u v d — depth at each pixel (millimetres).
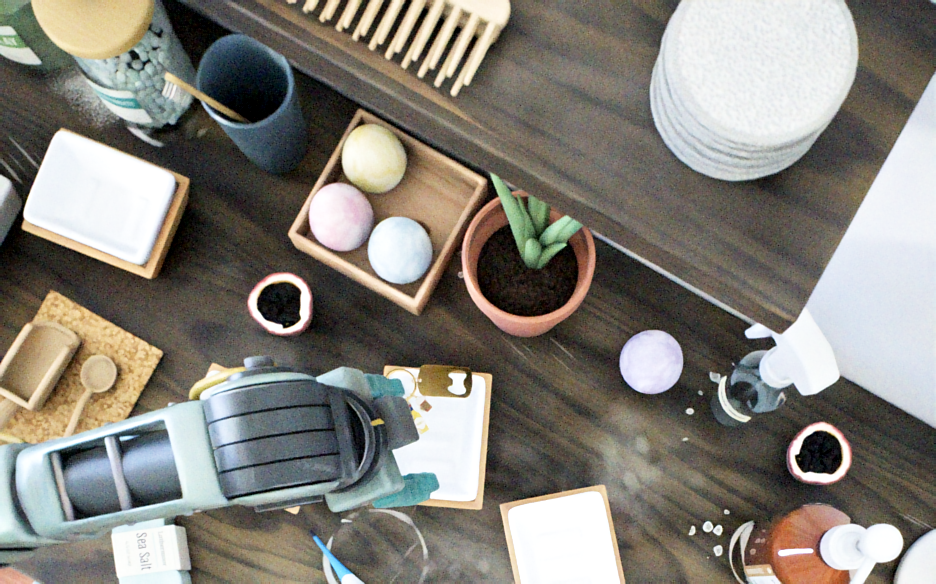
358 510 797
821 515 678
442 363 798
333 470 462
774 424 803
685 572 801
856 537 610
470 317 799
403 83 389
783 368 642
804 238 391
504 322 715
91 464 528
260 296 767
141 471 502
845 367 791
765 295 391
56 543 584
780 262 391
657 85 380
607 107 390
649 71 390
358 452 523
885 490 804
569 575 777
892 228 565
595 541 766
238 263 796
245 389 436
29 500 545
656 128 390
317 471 452
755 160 373
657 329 802
